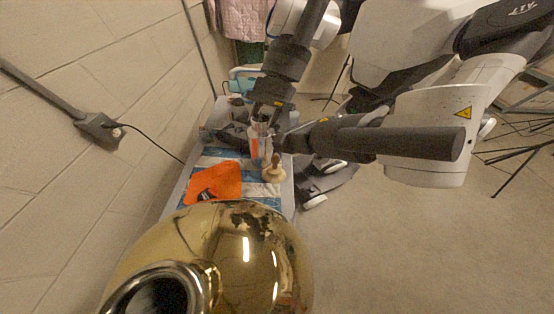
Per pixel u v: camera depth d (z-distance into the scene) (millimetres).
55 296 435
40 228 398
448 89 139
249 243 204
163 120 824
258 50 1694
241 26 1282
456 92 138
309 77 2324
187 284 114
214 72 1474
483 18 329
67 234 453
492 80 310
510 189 1517
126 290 112
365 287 1025
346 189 1474
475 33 330
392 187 1499
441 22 356
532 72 2067
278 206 498
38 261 398
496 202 1427
